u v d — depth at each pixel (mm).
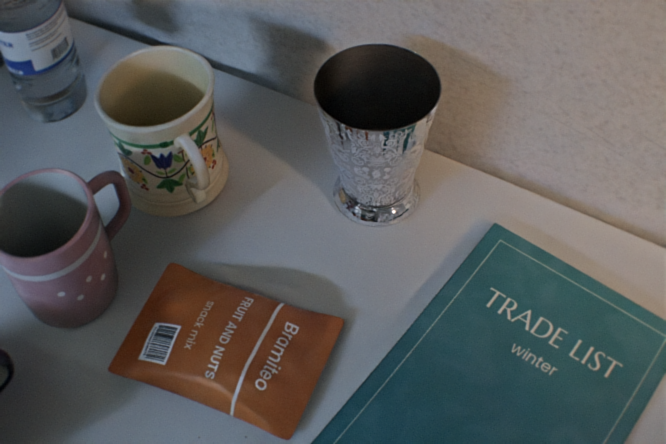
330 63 622
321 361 600
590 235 662
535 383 580
